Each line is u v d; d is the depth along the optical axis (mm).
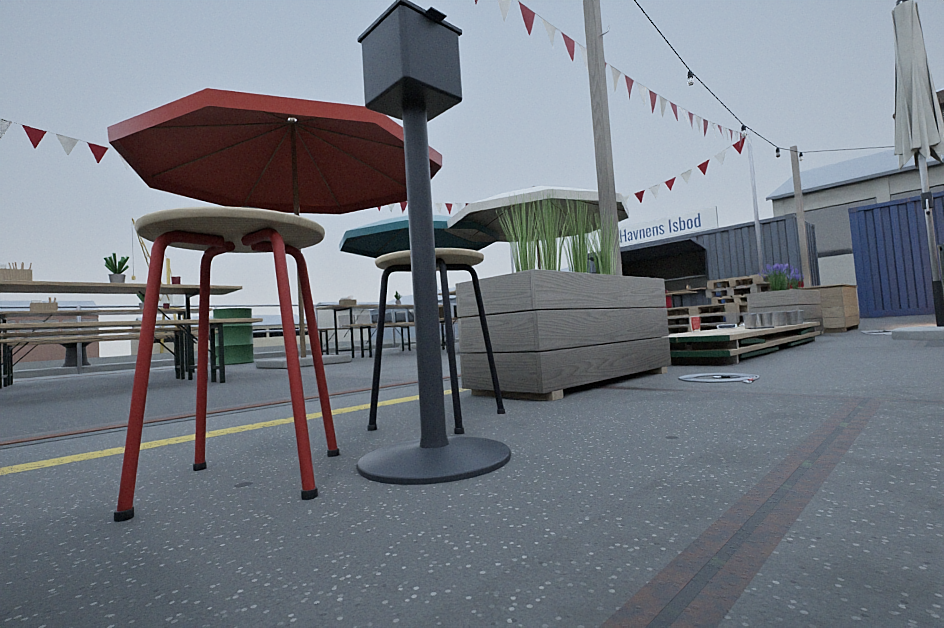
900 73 3392
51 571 543
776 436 930
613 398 1536
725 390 1550
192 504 748
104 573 529
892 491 617
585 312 1753
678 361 2599
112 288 3415
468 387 1798
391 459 867
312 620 414
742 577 437
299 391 761
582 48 5285
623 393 1631
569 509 627
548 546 525
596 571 465
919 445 809
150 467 1010
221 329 3434
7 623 441
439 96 931
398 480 782
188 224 762
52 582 516
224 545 584
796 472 714
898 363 1969
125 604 461
